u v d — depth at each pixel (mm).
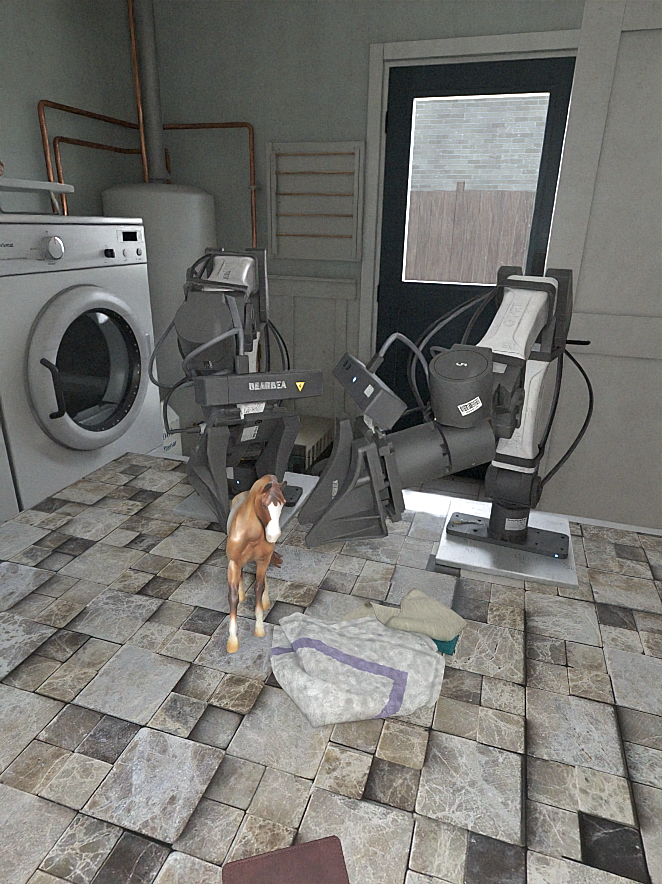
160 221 2636
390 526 1016
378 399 460
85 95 2679
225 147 2960
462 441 539
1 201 2328
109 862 475
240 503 548
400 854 486
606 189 1852
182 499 1097
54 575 855
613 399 2068
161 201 2607
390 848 491
